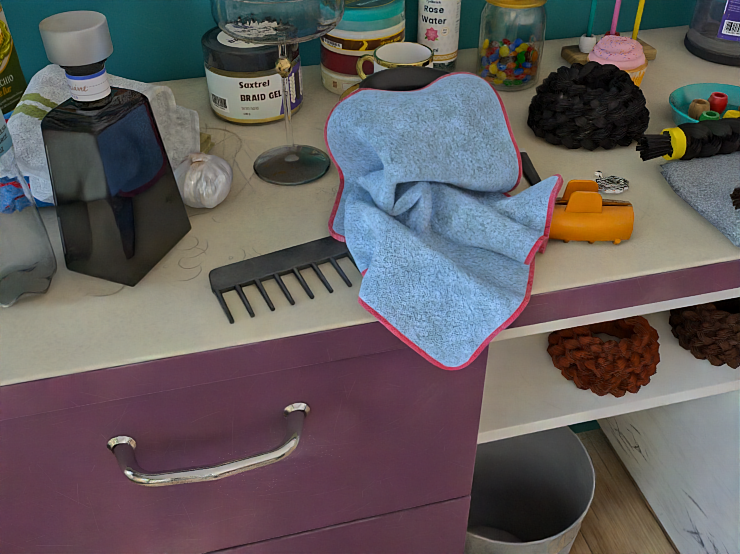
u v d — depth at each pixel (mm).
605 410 737
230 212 612
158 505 585
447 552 733
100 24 452
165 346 487
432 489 661
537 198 555
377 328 508
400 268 504
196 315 511
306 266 548
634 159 673
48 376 469
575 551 1240
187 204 606
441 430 612
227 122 742
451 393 587
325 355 511
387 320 502
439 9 778
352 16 728
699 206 591
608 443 1417
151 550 617
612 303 549
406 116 560
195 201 600
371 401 570
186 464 563
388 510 664
